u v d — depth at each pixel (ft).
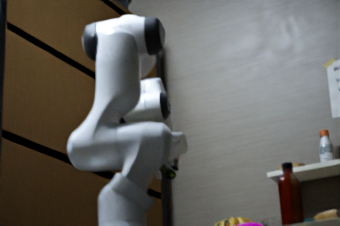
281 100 9.033
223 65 9.605
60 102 7.625
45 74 7.499
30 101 7.184
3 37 7.019
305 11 9.235
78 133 5.709
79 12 8.332
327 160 8.206
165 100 7.375
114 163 5.643
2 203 6.512
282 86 9.084
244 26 9.622
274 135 8.940
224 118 9.361
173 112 9.778
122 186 5.464
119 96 5.720
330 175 8.374
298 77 9.011
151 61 6.798
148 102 7.332
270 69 9.239
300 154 8.698
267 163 8.876
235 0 9.814
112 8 9.025
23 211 6.738
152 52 6.245
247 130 9.145
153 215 8.813
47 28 7.707
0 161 6.611
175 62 10.004
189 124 9.596
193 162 9.396
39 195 6.992
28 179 6.900
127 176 5.493
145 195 5.488
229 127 9.285
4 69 6.939
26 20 7.413
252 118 9.160
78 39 8.191
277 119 8.984
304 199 8.508
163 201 9.091
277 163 8.811
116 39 5.882
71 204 7.410
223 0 9.912
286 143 8.830
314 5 9.196
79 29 8.255
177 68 9.958
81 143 5.649
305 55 9.052
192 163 9.399
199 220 9.107
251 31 9.545
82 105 7.975
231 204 8.954
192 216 9.172
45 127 7.306
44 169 7.146
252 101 9.231
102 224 5.434
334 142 8.531
